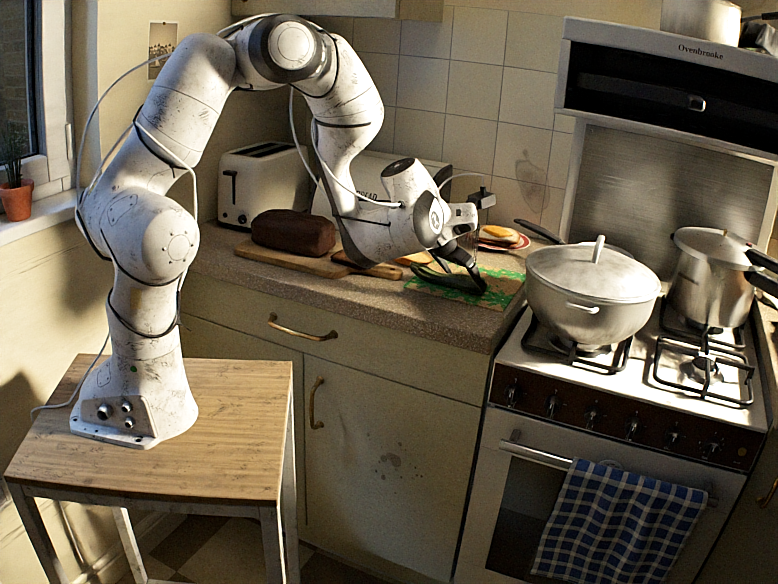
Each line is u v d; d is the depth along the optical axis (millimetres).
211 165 1593
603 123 1426
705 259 1195
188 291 1500
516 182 1629
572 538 1154
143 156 800
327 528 1605
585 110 1147
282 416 1005
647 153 1402
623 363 1138
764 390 1110
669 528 1044
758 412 1017
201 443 921
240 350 1491
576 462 1093
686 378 1126
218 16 1447
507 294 1302
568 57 1109
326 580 1643
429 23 1565
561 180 1573
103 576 1472
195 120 802
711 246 1210
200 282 1469
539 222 1642
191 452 899
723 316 1225
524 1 1441
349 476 1487
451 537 1417
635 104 1386
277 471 880
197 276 1466
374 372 1331
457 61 1574
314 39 820
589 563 1152
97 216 795
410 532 1471
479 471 1273
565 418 1143
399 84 1669
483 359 1201
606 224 1514
